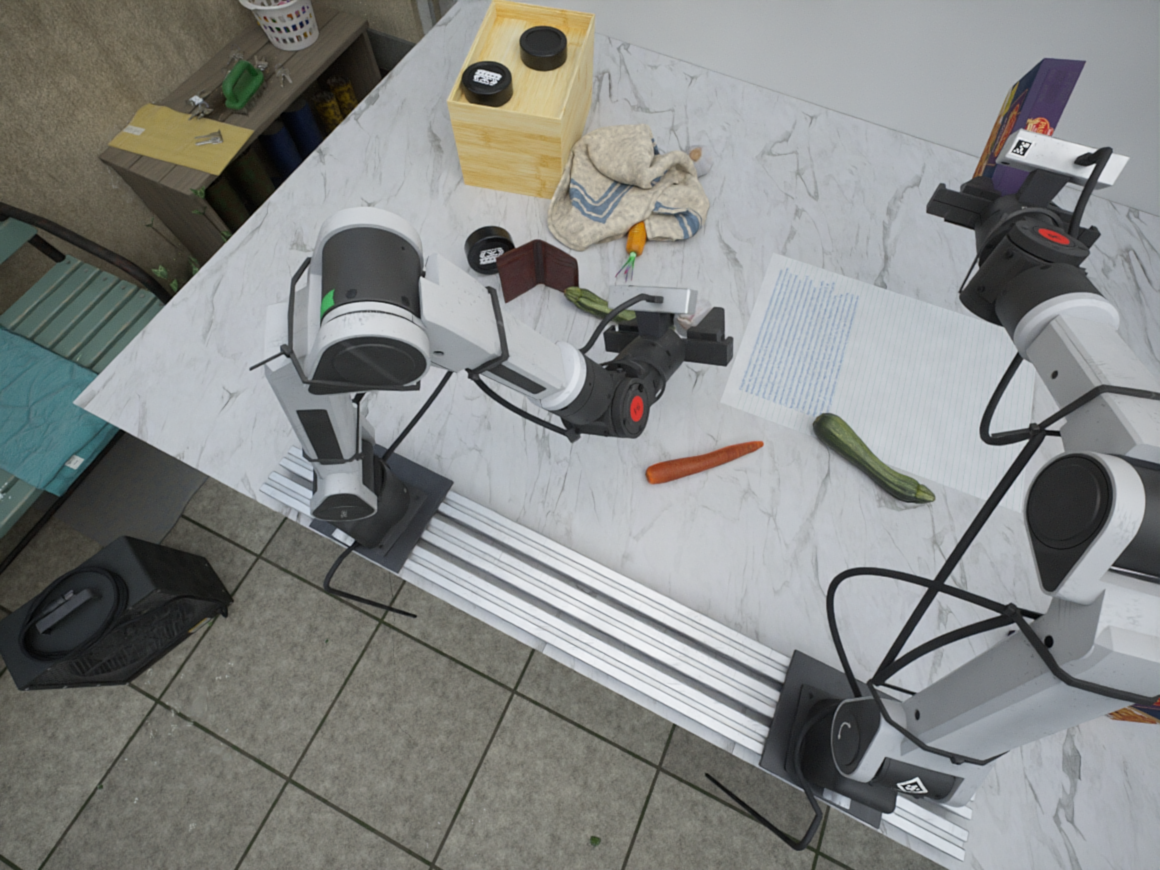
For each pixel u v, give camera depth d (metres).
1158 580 0.313
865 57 0.927
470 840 1.261
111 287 1.331
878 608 0.672
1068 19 0.779
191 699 1.364
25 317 1.294
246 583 1.475
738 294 0.853
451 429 0.755
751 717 0.623
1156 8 0.732
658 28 1.037
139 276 1.147
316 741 1.333
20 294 1.428
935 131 0.974
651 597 0.643
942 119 0.954
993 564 0.695
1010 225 0.474
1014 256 0.434
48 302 1.301
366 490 0.528
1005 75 0.864
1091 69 0.812
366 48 1.755
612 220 0.852
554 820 1.279
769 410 0.775
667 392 0.783
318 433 0.421
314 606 1.455
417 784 1.302
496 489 0.722
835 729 0.495
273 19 1.593
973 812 0.591
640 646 0.622
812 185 0.946
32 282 1.441
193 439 0.742
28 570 1.478
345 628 1.435
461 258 0.870
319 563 1.499
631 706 1.375
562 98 0.834
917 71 0.911
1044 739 0.619
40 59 1.278
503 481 0.727
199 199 1.443
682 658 0.622
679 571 0.685
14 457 1.125
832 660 0.648
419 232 0.889
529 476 0.730
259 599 1.459
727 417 0.770
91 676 1.247
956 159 0.976
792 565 0.690
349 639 1.425
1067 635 0.307
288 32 1.620
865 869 1.253
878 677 0.435
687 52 1.051
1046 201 0.502
